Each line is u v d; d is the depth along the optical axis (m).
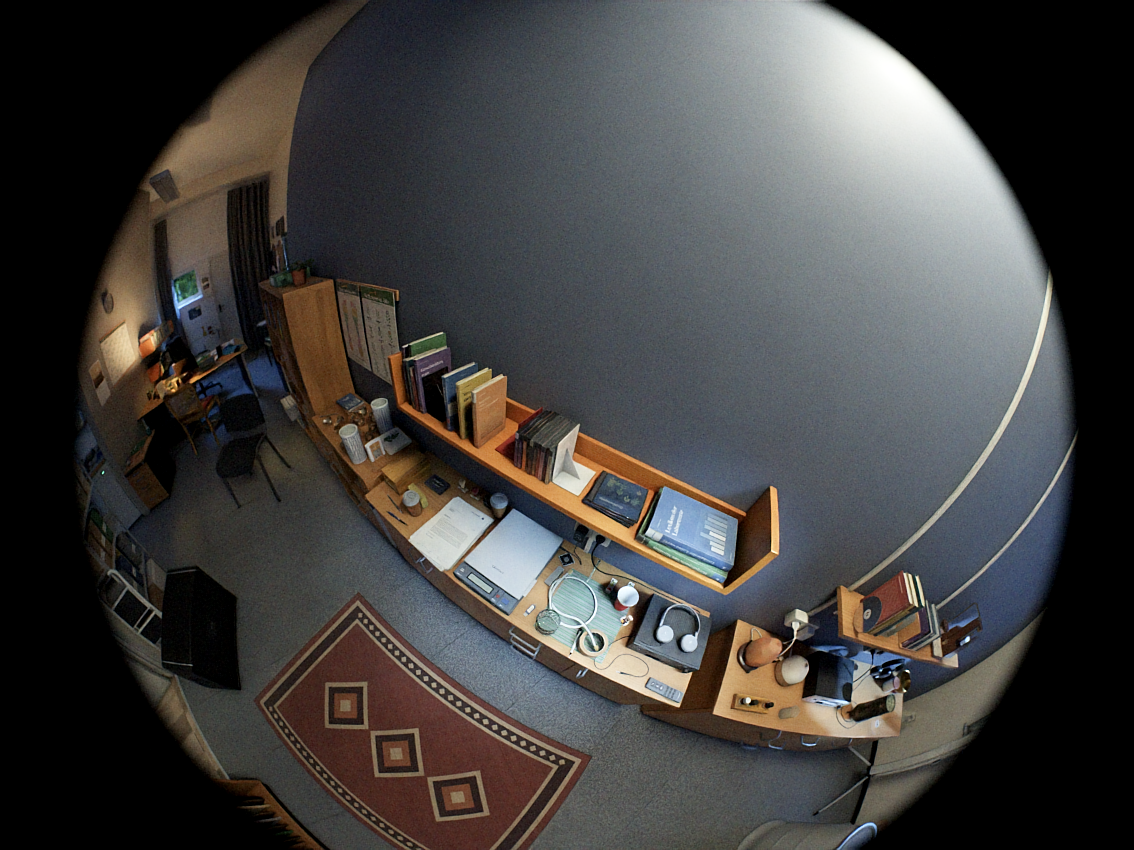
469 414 0.820
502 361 0.872
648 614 0.904
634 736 1.022
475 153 0.531
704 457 0.696
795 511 0.623
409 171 0.637
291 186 1.038
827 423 0.489
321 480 1.915
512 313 0.762
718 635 1.016
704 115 0.295
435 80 0.391
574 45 0.256
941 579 0.370
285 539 1.420
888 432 0.406
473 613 1.312
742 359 0.536
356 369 1.526
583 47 0.256
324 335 1.285
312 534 1.542
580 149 0.442
